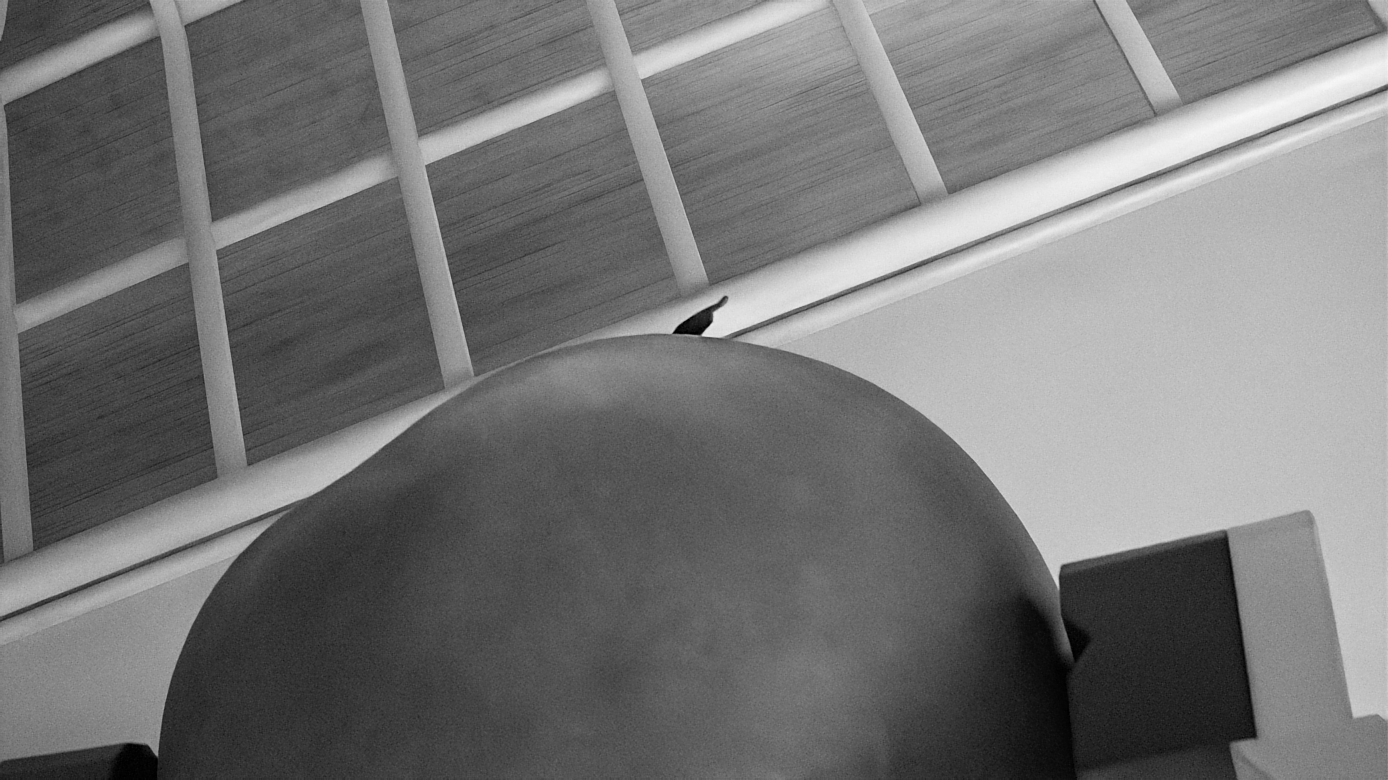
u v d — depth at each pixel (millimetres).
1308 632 124
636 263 389
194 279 316
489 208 408
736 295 285
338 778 125
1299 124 378
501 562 125
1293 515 131
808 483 130
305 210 321
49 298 324
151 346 413
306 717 128
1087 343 367
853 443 133
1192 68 379
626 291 386
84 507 393
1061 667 135
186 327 413
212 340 308
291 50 391
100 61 356
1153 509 344
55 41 379
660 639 123
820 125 396
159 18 348
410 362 391
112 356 415
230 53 389
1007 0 402
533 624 123
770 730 122
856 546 128
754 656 123
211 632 137
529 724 121
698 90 411
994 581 133
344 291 406
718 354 138
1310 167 376
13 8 373
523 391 134
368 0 337
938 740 126
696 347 138
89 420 406
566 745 121
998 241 382
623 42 318
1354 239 364
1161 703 124
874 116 394
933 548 131
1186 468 347
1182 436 351
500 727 121
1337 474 338
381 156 320
